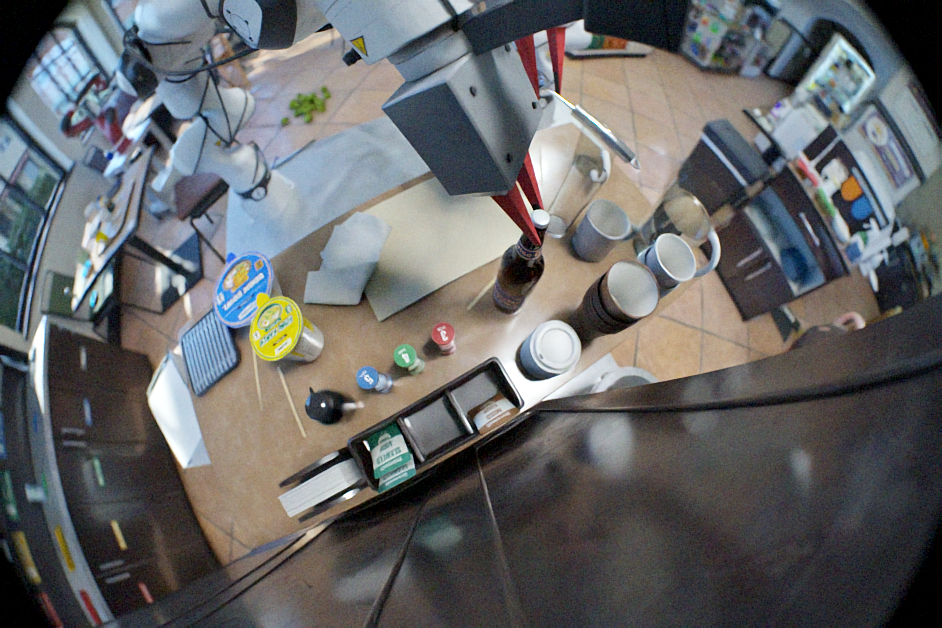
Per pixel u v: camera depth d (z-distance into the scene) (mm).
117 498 601
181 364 910
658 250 395
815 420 56
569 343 421
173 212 1569
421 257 529
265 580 236
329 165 815
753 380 116
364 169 807
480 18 110
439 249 534
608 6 71
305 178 804
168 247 1528
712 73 2386
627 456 155
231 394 464
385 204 559
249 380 472
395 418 410
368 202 567
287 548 404
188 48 191
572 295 519
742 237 1177
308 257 535
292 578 220
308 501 340
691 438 121
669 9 58
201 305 1411
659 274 360
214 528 1082
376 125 862
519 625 69
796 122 746
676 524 76
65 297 724
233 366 465
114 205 787
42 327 419
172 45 159
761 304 1222
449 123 154
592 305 385
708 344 1383
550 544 116
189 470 1159
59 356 516
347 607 129
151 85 181
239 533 1092
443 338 407
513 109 178
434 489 384
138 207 781
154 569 571
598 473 160
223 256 1494
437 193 566
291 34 123
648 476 120
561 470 202
